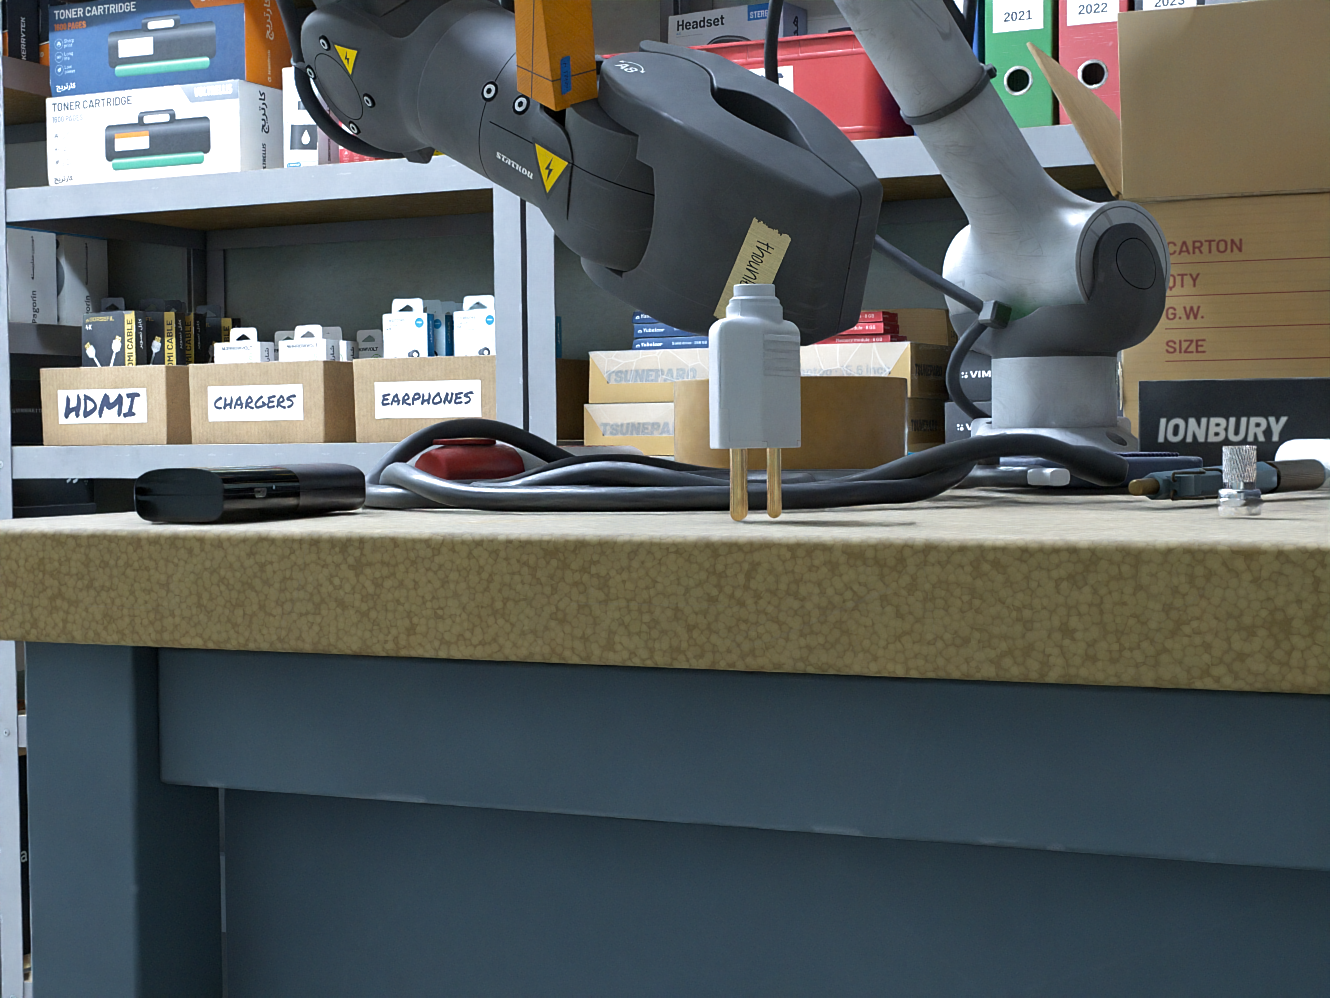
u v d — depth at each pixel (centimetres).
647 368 251.9
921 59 101.0
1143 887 50.1
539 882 57.2
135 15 283.9
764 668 47.7
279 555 53.2
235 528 54.4
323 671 56.4
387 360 267.3
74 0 305.1
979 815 48.7
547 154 79.2
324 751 56.5
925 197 280.6
